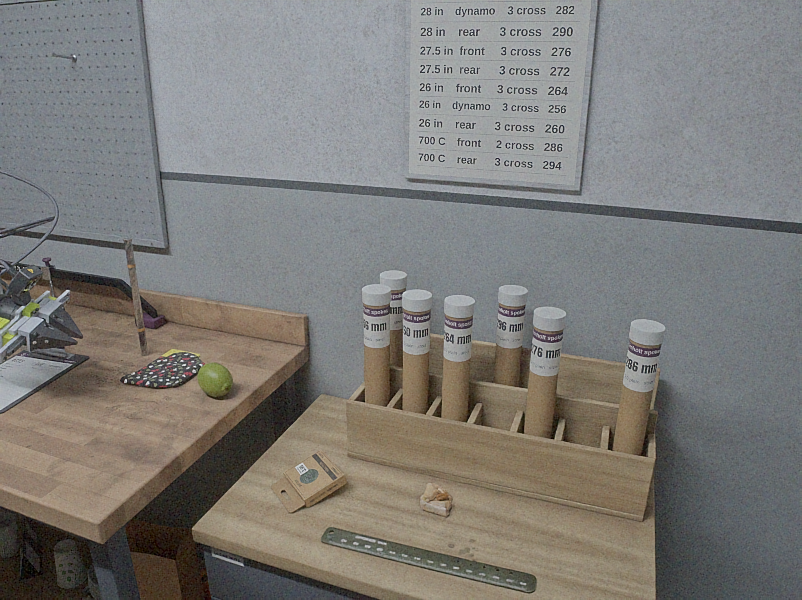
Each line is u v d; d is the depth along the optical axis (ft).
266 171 4.152
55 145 4.663
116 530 2.820
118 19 4.100
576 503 3.400
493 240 3.763
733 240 3.288
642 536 3.196
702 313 3.472
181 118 4.247
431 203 3.822
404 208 3.895
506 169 3.559
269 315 4.453
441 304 4.027
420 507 3.419
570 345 3.813
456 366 3.470
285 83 3.893
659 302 3.537
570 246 3.611
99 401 3.687
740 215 3.236
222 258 4.520
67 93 4.458
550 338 3.221
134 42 4.101
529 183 3.542
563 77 3.288
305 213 4.154
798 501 3.628
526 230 3.671
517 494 3.514
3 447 3.219
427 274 3.991
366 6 3.557
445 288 3.980
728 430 3.639
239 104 4.055
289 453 3.886
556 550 3.109
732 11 2.942
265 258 4.387
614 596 2.825
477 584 2.902
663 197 3.344
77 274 4.856
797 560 3.751
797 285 3.247
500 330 3.618
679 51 3.083
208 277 4.625
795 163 3.063
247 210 4.306
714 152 3.181
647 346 3.054
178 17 3.997
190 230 4.538
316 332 4.446
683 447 3.774
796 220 3.147
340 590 3.053
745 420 3.584
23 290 3.292
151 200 4.509
